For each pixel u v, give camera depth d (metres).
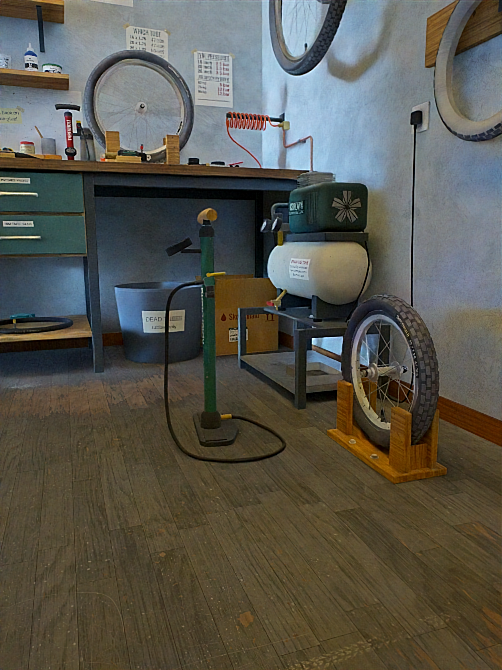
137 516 1.103
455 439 1.521
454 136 1.572
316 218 1.837
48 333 2.262
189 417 1.725
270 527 1.058
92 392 2.020
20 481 1.268
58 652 0.738
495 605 0.828
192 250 1.490
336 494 1.194
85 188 2.186
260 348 2.748
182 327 2.490
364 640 0.757
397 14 1.791
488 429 1.504
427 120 1.668
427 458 1.284
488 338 1.495
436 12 1.579
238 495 1.192
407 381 1.870
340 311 1.948
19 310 2.762
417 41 1.703
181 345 2.512
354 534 1.031
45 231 2.155
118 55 2.360
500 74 1.396
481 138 1.375
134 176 2.246
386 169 1.908
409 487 1.226
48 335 2.231
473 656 0.727
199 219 1.574
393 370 1.382
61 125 2.666
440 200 1.648
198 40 2.837
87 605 0.833
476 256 1.519
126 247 2.887
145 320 2.440
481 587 0.871
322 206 1.815
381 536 1.023
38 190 2.122
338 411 1.538
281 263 2.113
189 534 1.034
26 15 2.518
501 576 0.899
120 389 2.059
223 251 3.069
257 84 2.978
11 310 2.749
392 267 1.912
